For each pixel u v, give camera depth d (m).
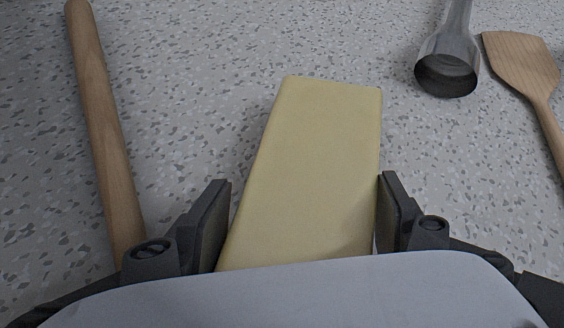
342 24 0.276
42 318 0.076
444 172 0.200
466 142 0.219
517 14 0.345
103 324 0.062
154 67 0.209
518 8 0.354
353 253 0.129
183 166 0.171
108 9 0.235
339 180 0.148
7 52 0.195
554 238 0.186
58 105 0.180
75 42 0.192
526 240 0.182
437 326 0.063
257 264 0.120
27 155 0.160
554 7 0.373
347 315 0.064
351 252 0.129
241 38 0.242
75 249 0.139
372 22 0.286
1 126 0.166
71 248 0.139
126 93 0.193
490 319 0.066
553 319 0.088
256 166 0.145
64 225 0.144
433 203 0.185
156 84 0.201
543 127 0.235
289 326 0.061
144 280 0.085
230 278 0.076
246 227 0.127
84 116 0.167
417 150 0.207
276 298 0.069
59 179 0.156
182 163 0.172
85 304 0.068
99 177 0.148
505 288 0.077
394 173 0.153
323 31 0.265
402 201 0.127
